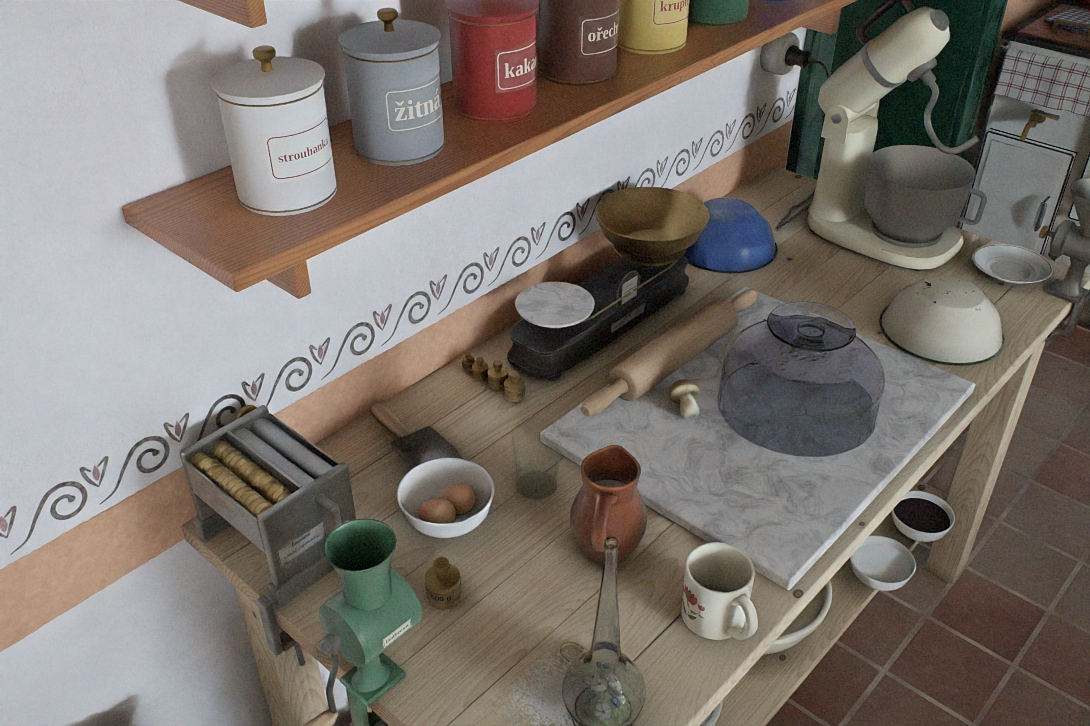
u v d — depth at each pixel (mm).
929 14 1749
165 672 1490
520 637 1237
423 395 1618
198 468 1285
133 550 1351
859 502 1392
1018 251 1938
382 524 1093
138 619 1408
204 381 1327
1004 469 2646
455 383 1642
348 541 1099
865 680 2129
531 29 1274
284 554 1244
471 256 1628
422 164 1219
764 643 1237
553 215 1746
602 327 1676
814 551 1320
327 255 1398
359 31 1176
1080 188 1769
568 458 1493
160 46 1098
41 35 1002
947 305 1674
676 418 1538
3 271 1069
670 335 1610
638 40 1505
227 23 1146
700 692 1173
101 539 1304
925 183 1997
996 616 2262
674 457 1467
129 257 1172
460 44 1270
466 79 1291
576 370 1669
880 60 1803
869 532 1404
